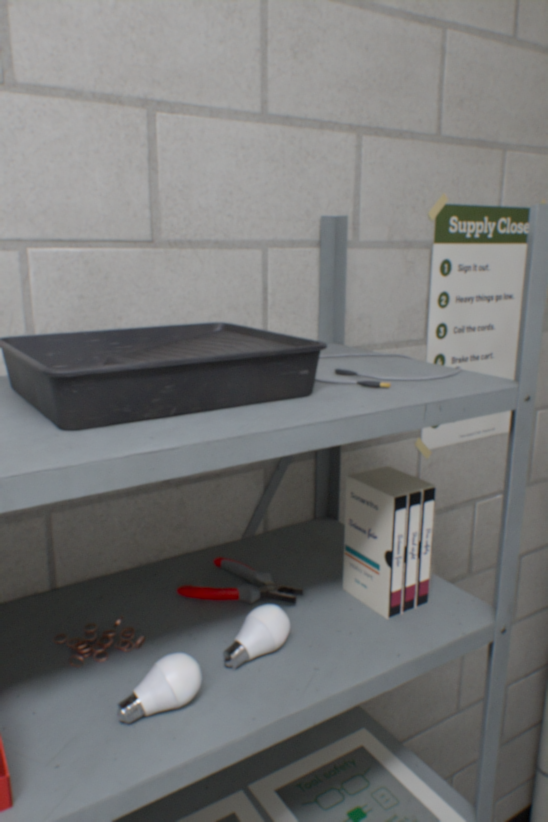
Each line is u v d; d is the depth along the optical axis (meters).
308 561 1.134
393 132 1.223
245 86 1.046
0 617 0.964
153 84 0.967
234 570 1.081
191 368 0.701
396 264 1.294
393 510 0.919
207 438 0.633
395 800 1.098
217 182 1.055
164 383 0.690
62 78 0.900
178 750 0.711
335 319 1.223
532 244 0.819
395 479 0.981
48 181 0.917
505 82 1.348
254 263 1.121
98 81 0.925
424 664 0.884
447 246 1.354
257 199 1.100
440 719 1.704
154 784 0.681
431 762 1.720
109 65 0.929
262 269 1.134
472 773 1.840
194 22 0.981
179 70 0.984
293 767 1.165
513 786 1.980
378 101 1.189
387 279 1.290
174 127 0.998
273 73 1.066
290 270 1.164
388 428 0.754
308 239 1.171
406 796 1.106
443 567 1.576
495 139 1.367
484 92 1.322
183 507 1.148
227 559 1.102
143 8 0.937
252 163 1.081
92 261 0.973
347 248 1.223
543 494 1.738
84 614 0.972
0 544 0.989
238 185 1.076
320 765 1.170
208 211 1.057
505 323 1.503
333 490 1.302
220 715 0.764
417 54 1.214
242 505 1.216
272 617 0.865
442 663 0.906
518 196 1.441
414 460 1.441
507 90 1.355
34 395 0.722
